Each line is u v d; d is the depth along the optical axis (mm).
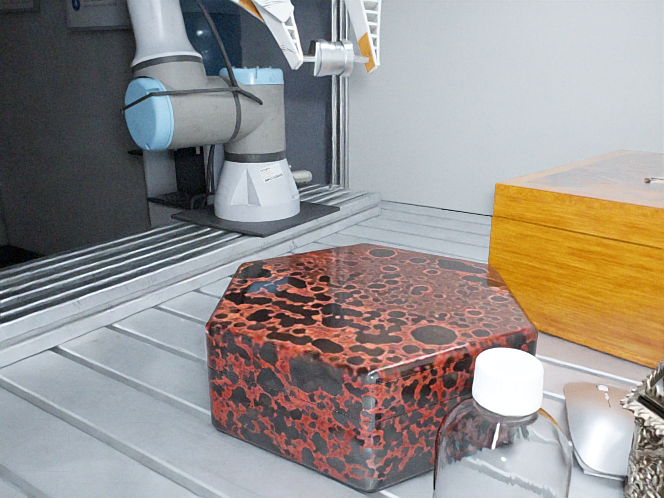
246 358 404
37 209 3205
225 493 382
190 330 611
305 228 880
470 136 1037
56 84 2820
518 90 972
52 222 3155
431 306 447
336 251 575
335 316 430
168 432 445
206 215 875
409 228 976
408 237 926
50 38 2754
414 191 1127
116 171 2735
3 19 2923
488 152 1026
